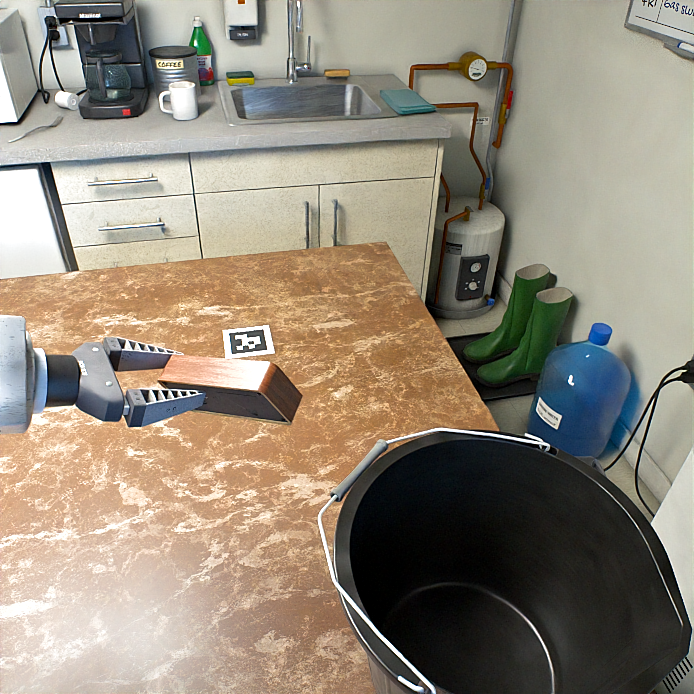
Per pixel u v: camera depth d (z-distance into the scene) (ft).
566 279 7.351
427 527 2.529
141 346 2.216
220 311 4.494
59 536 2.933
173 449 3.407
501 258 8.966
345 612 1.783
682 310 5.528
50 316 4.391
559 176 7.220
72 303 4.531
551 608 2.481
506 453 2.353
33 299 4.561
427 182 6.596
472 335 8.191
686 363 5.165
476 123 8.277
